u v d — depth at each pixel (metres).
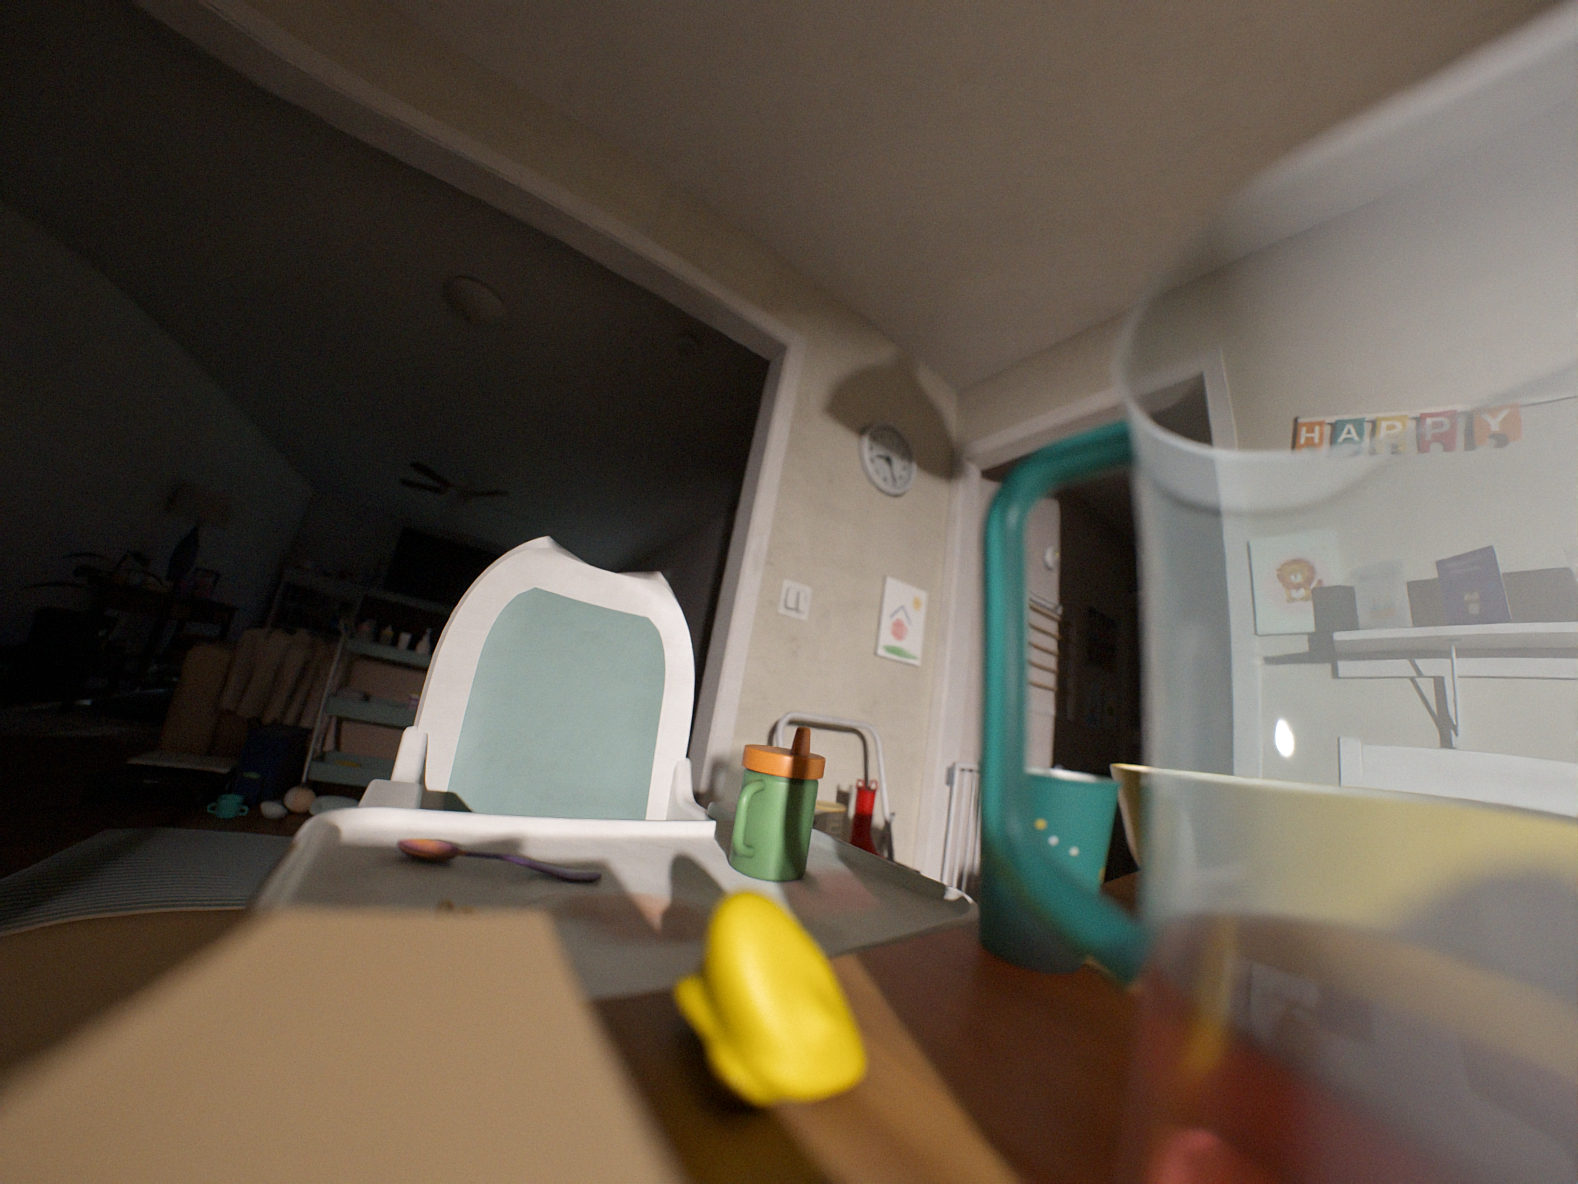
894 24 0.972
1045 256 1.527
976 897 1.998
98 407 2.193
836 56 1.062
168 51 1.117
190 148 1.359
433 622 6.089
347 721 2.330
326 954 0.073
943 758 1.843
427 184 1.497
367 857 0.258
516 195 1.194
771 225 1.594
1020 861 0.129
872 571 1.816
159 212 1.620
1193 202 1.221
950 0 0.904
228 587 4.063
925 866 1.735
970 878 1.985
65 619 2.109
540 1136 0.051
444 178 1.140
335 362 2.677
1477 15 0.761
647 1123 0.100
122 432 2.371
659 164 1.411
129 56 1.146
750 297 1.611
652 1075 0.117
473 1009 0.072
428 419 3.326
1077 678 2.752
